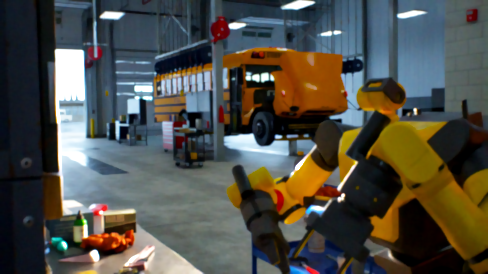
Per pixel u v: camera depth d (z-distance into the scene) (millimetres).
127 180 9647
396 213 1099
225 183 9020
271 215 1182
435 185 764
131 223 1847
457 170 980
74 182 9486
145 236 1802
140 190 8360
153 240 1743
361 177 802
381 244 1210
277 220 1209
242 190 1199
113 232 1826
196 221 5901
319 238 2726
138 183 9206
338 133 1304
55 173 507
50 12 474
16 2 452
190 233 5318
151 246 1607
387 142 782
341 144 1223
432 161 758
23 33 456
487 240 738
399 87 1094
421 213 1074
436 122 1124
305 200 1463
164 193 8005
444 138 982
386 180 789
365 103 1167
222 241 4966
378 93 1126
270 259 1081
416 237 1096
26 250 465
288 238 5041
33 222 465
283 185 1499
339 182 8910
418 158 765
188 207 6784
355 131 1221
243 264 4205
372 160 816
